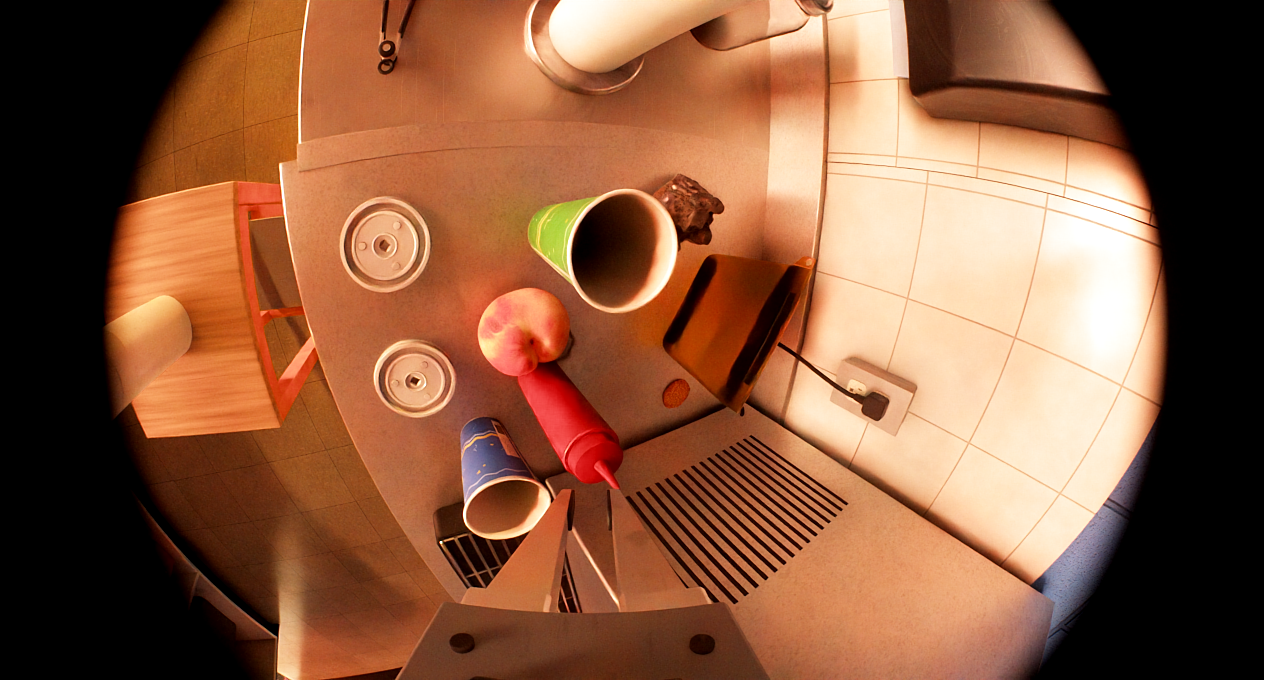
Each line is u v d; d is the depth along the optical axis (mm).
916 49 205
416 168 271
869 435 451
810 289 503
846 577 295
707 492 442
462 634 56
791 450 513
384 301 296
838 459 506
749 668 51
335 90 199
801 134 436
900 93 301
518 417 425
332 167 226
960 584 238
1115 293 138
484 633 60
